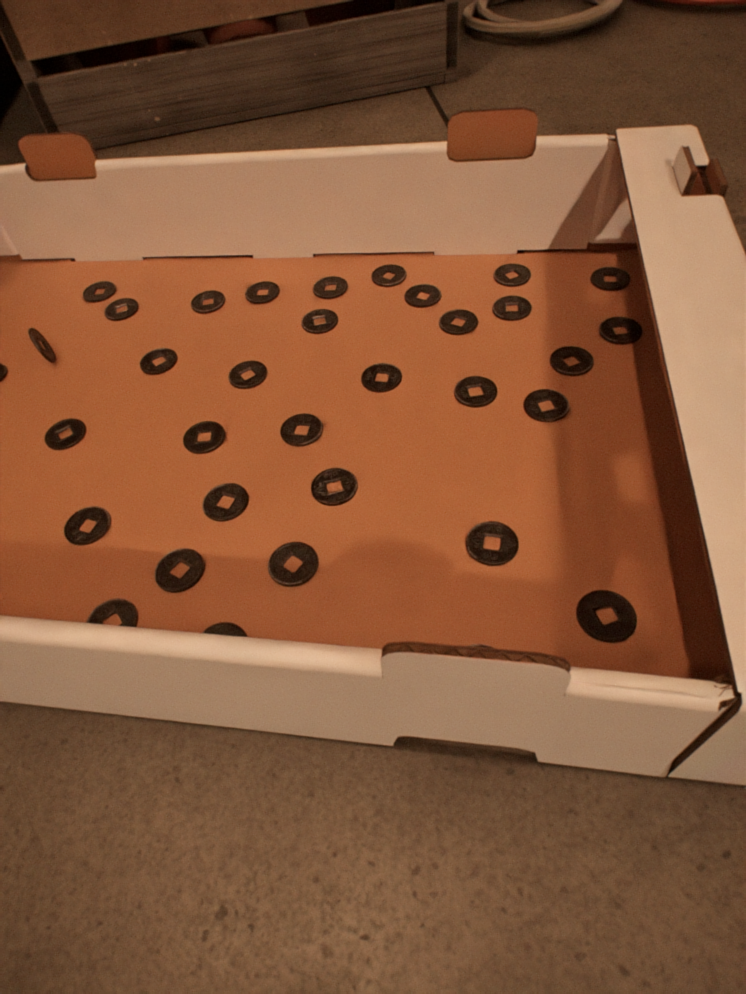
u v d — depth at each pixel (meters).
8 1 0.598
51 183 0.505
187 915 0.252
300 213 0.495
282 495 0.373
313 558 0.342
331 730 0.274
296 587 0.334
